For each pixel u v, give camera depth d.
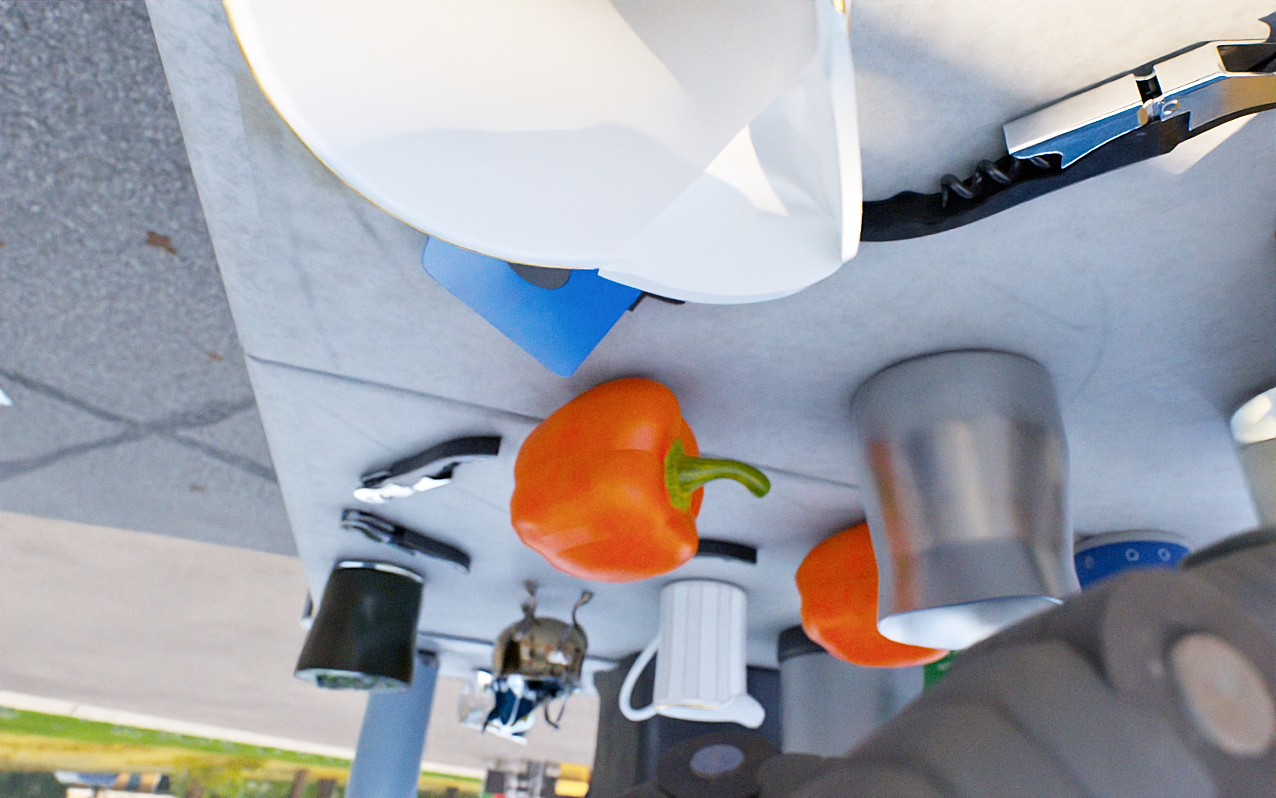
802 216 0.105
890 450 0.276
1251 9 0.160
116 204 1.399
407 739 0.894
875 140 0.199
